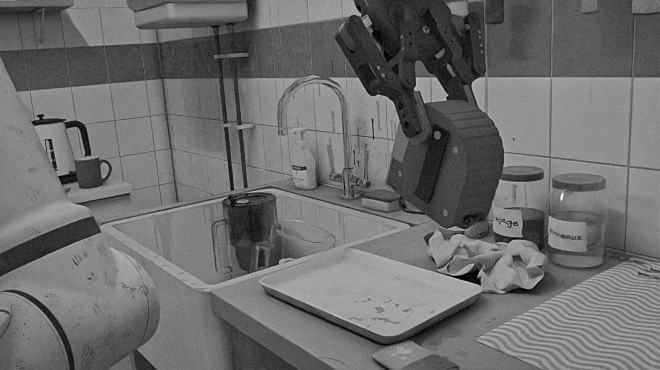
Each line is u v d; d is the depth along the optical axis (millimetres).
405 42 454
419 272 965
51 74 2250
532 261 908
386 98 1440
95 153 2392
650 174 970
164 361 1229
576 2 1015
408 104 451
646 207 985
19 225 742
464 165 432
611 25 975
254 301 932
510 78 1150
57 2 2047
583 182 953
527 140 1146
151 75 2488
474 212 461
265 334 854
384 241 1180
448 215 453
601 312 816
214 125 2207
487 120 455
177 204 1591
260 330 864
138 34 2430
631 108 976
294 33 1693
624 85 976
